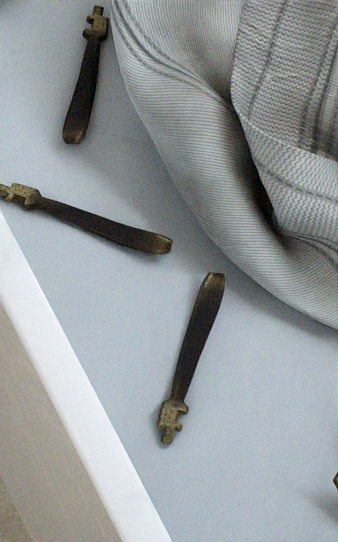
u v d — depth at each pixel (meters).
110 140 0.674
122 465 0.288
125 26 0.635
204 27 0.636
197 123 0.623
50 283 0.642
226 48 0.633
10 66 0.686
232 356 0.634
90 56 0.685
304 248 0.644
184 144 0.627
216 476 0.611
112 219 0.657
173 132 0.628
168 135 0.630
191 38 0.644
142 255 0.651
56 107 0.679
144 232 0.648
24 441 0.410
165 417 0.614
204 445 0.616
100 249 0.651
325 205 0.614
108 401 0.621
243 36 0.633
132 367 0.629
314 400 0.628
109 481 0.286
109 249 0.651
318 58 0.630
